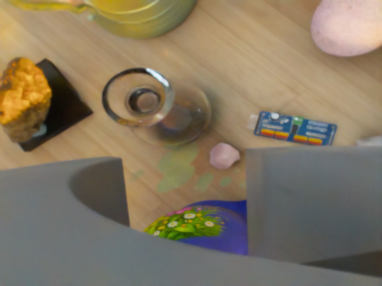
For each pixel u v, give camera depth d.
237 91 0.324
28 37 0.361
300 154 0.062
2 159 0.358
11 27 0.365
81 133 0.346
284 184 0.068
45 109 0.314
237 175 0.319
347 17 0.257
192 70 0.332
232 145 0.321
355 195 0.051
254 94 0.321
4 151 0.358
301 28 0.318
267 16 0.323
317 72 0.313
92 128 0.344
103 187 0.060
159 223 0.242
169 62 0.336
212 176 0.322
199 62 0.331
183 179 0.326
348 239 0.054
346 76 0.309
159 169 0.330
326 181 0.057
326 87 0.311
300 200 0.064
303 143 0.306
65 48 0.354
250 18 0.326
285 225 0.070
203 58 0.331
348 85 0.308
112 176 0.065
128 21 0.316
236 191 0.318
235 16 0.328
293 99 0.315
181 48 0.335
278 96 0.317
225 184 0.320
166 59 0.336
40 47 0.359
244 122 0.321
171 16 0.320
